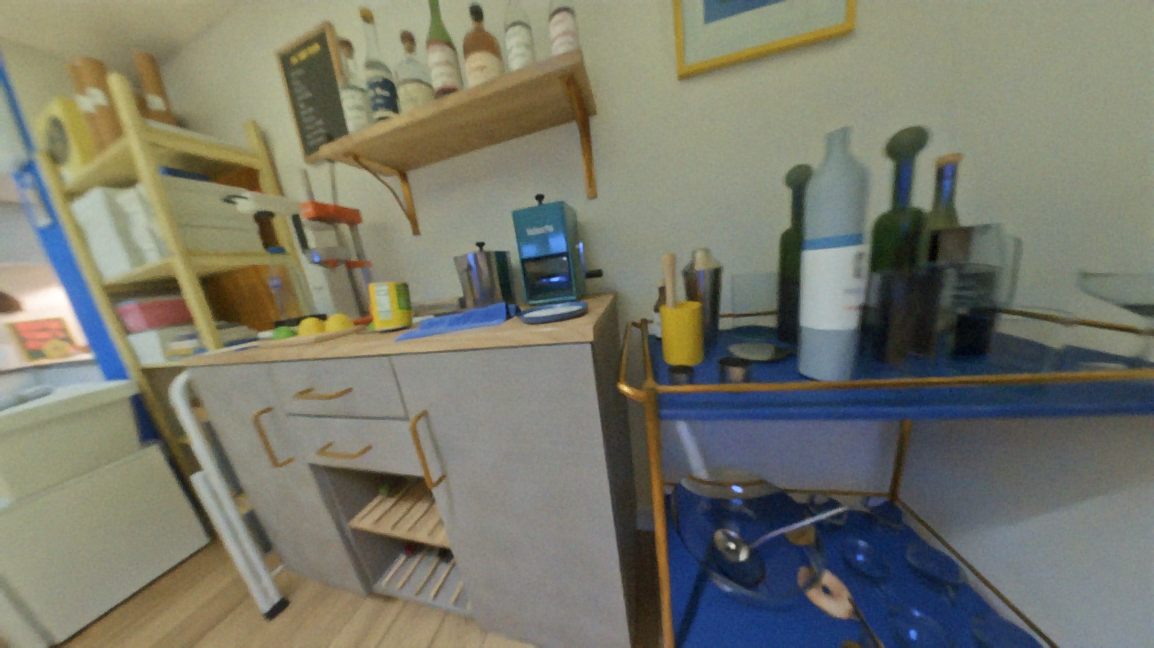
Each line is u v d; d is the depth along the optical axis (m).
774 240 0.652
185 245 0.770
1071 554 0.394
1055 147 0.385
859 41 0.529
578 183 0.725
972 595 0.478
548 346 0.378
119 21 0.794
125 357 0.952
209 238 0.822
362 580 0.688
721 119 0.618
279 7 0.801
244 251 0.854
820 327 0.341
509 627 0.568
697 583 0.576
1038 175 0.407
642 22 0.606
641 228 0.716
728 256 0.684
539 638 0.553
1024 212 0.429
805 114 0.579
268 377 0.555
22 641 0.659
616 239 0.737
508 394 0.413
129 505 0.883
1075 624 0.389
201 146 0.767
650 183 0.685
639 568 0.819
